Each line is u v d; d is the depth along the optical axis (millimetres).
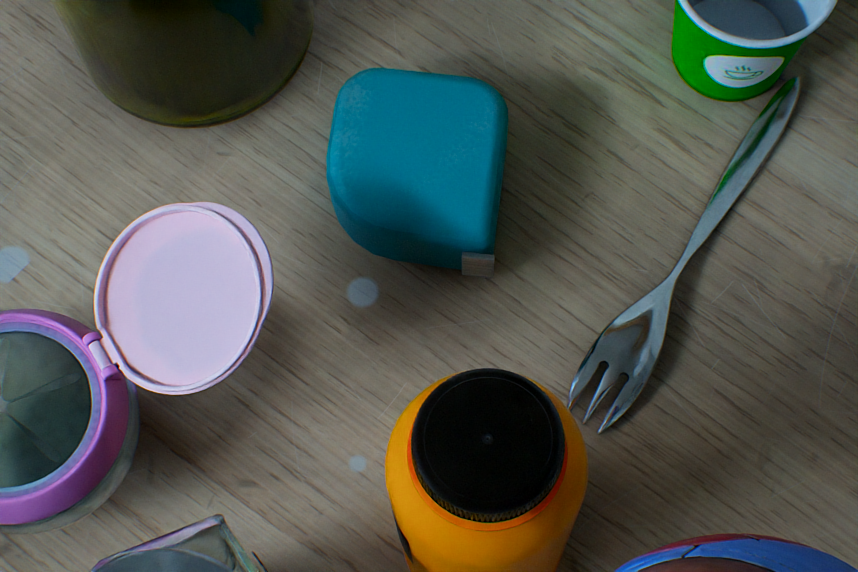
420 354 583
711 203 596
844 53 619
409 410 434
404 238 564
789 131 609
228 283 512
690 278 591
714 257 593
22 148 612
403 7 629
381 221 562
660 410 575
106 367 519
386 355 583
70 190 606
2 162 610
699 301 588
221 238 514
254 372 582
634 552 558
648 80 617
